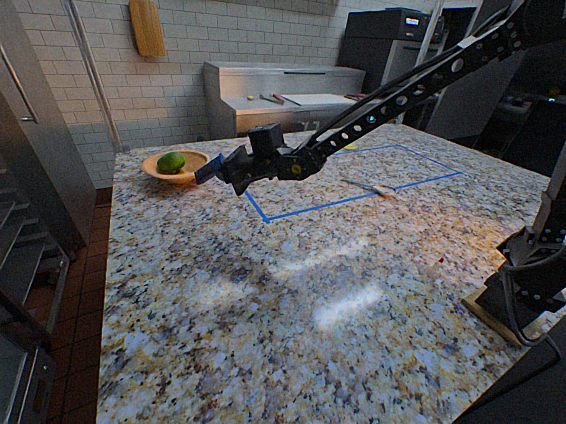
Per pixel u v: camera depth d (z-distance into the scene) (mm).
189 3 1589
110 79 1624
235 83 1558
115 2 1436
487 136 3897
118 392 369
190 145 1190
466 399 391
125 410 352
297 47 2056
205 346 433
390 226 759
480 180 1080
